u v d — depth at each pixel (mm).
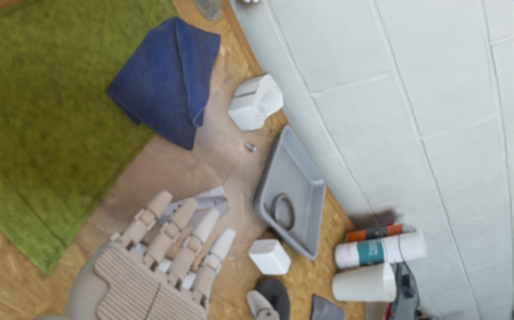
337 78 624
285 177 524
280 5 568
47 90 154
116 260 86
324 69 616
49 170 129
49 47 165
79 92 190
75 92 186
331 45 598
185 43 340
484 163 720
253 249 344
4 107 103
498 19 584
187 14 401
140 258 111
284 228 449
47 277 76
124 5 277
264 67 613
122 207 193
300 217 515
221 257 170
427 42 599
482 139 690
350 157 700
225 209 252
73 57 192
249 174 426
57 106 160
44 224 100
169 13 357
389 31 590
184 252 149
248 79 524
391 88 633
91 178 171
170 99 308
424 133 679
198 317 96
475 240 857
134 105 251
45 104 148
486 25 591
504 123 676
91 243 138
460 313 1160
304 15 575
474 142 692
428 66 617
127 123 240
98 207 166
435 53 608
